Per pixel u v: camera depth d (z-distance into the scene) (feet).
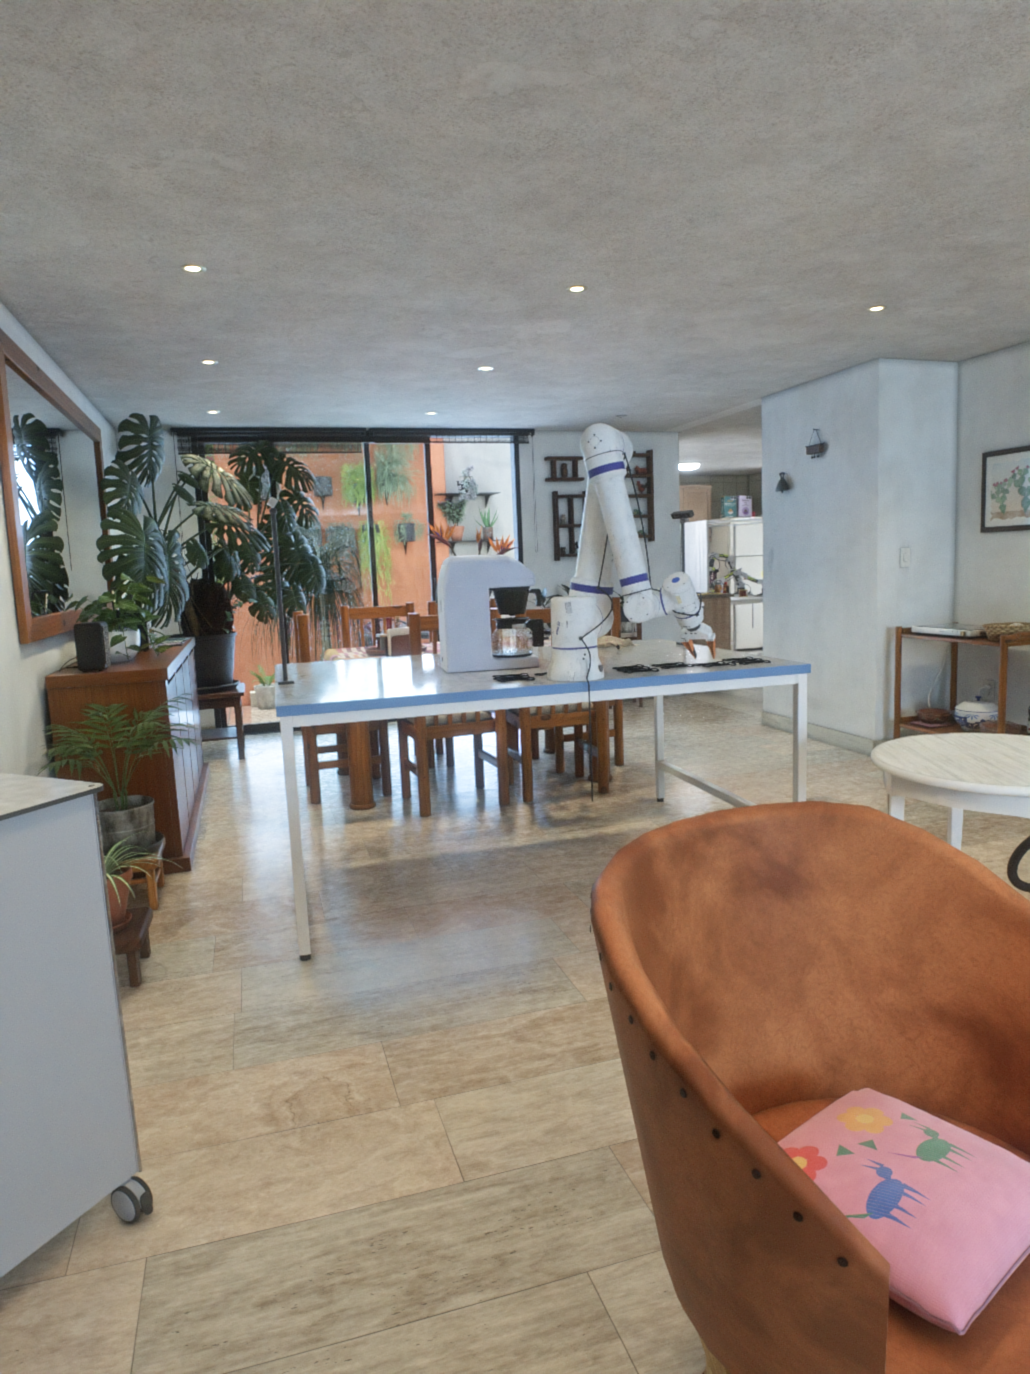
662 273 10.976
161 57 5.885
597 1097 6.618
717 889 4.212
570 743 19.750
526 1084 6.826
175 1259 5.147
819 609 18.597
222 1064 7.260
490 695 9.356
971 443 16.654
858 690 17.588
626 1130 6.212
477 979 8.621
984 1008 4.025
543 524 24.048
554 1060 7.145
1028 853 11.432
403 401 18.753
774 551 20.015
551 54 6.083
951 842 9.028
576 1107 6.506
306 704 8.837
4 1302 4.843
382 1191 5.685
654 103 6.809
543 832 13.284
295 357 14.495
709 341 14.561
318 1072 7.098
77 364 14.207
